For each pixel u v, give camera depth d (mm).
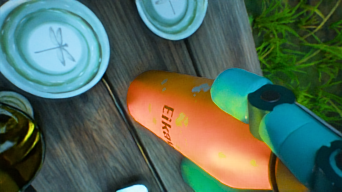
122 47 284
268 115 87
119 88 290
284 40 1624
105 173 298
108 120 289
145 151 331
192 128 168
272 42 1498
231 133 144
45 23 236
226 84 106
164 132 208
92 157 287
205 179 298
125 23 282
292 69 1573
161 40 307
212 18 342
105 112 286
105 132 289
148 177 329
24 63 231
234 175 149
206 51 345
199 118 164
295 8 1501
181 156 351
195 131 165
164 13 295
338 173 63
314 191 72
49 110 257
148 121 238
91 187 292
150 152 324
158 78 250
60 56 246
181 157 351
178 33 298
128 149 308
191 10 310
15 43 226
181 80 218
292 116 82
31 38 232
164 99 212
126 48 287
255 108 90
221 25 351
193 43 332
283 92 94
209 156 154
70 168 276
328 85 1840
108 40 275
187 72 334
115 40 279
